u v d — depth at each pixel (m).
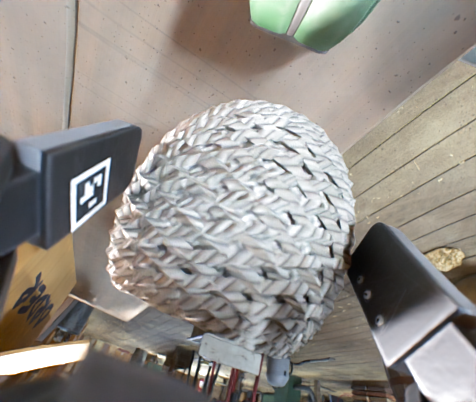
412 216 1.231
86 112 0.183
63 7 0.133
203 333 2.756
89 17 0.134
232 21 0.122
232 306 0.055
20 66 0.166
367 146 1.024
